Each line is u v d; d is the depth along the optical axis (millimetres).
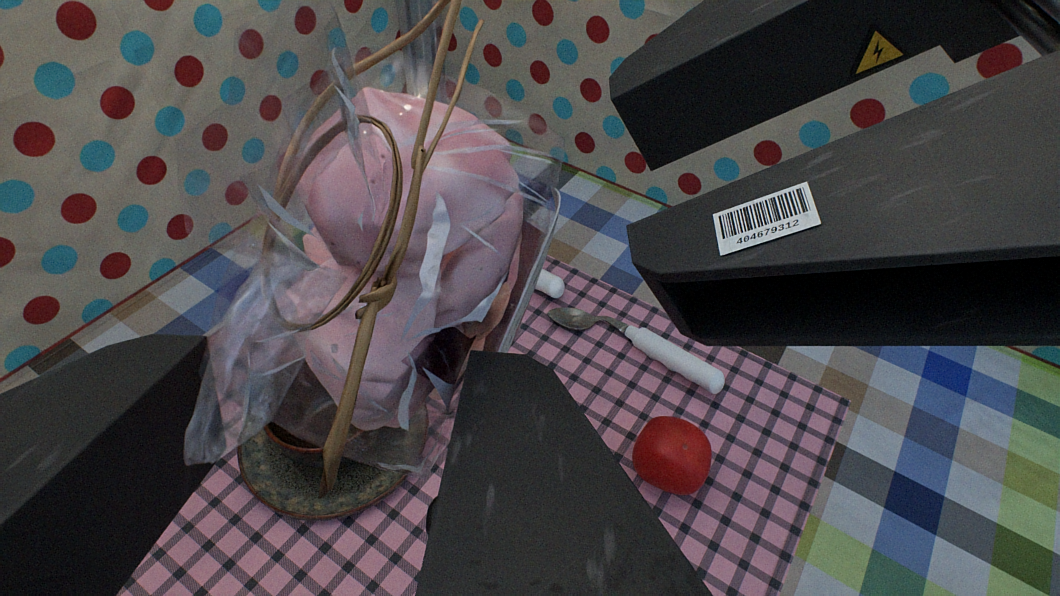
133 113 567
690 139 157
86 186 560
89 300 609
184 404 106
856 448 552
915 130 96
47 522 76
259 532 484
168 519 103
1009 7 121
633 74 150
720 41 138
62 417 88
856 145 101
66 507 79
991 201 83
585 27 691
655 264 109
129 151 579
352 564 469
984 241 81
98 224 584
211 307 641
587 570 68
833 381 601
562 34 714
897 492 524
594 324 641
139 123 575
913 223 88
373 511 498
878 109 571
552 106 786
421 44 795
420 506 502
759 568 477
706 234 107
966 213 84
